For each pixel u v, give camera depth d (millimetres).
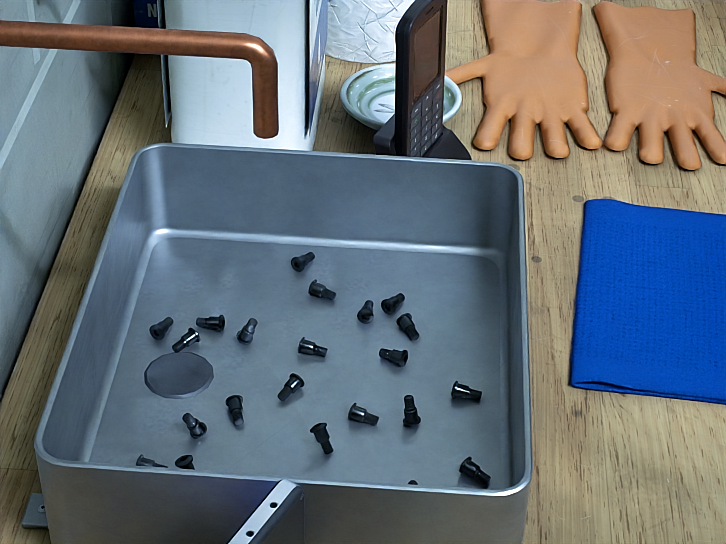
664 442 873
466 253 995
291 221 994
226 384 886
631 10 1291
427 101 1021
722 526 821
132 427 855
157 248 991
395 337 925
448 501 727
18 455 851
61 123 1036
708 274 995
